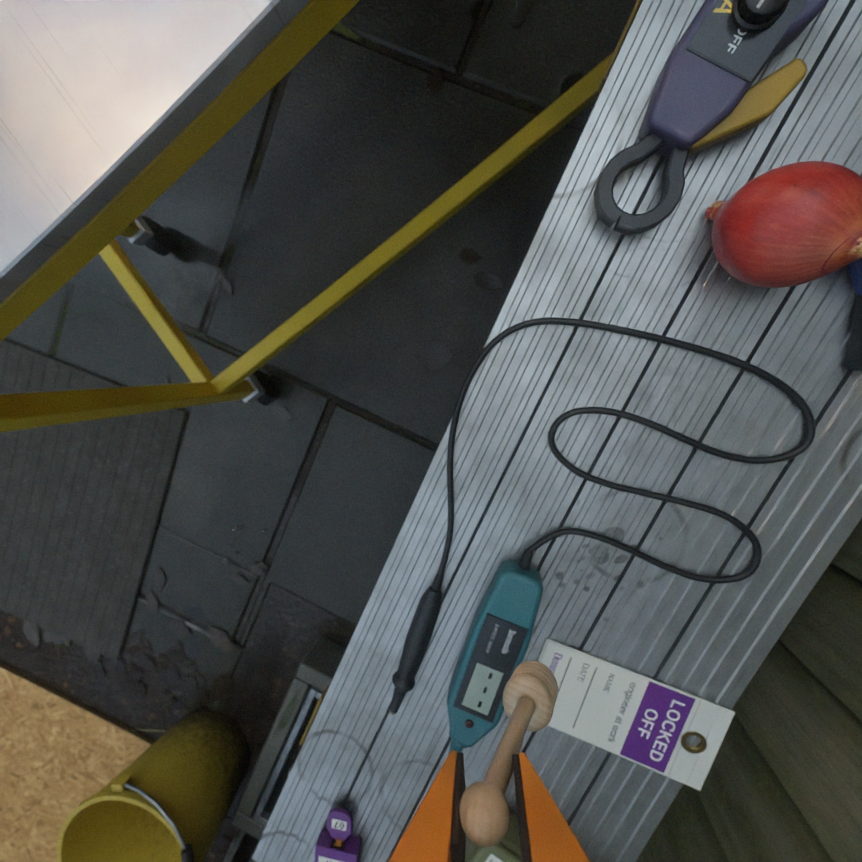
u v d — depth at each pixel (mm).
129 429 1009
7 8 267
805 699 491
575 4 772
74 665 1128
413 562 411
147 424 1000
